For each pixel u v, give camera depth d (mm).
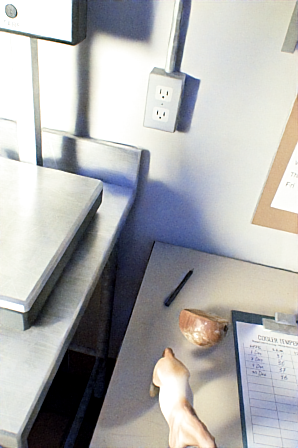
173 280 927
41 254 599
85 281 683
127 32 779
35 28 633
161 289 899
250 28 733
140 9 751
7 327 587
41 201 707
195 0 725
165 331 806
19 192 720
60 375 1500
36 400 509
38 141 791
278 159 853
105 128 907
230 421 674
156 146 907
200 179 934
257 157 875
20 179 755
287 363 779
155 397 690
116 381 704
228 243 1025
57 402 1416
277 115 814
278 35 731
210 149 886
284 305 912
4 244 605
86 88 861
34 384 522
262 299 918
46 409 1392
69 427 1353
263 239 996
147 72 816
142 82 830
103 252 748
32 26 632
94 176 942
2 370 532
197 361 760
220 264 996
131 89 843
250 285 950
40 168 797
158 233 1051
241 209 959
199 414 676
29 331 586
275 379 746
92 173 938
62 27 624
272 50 747
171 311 851
